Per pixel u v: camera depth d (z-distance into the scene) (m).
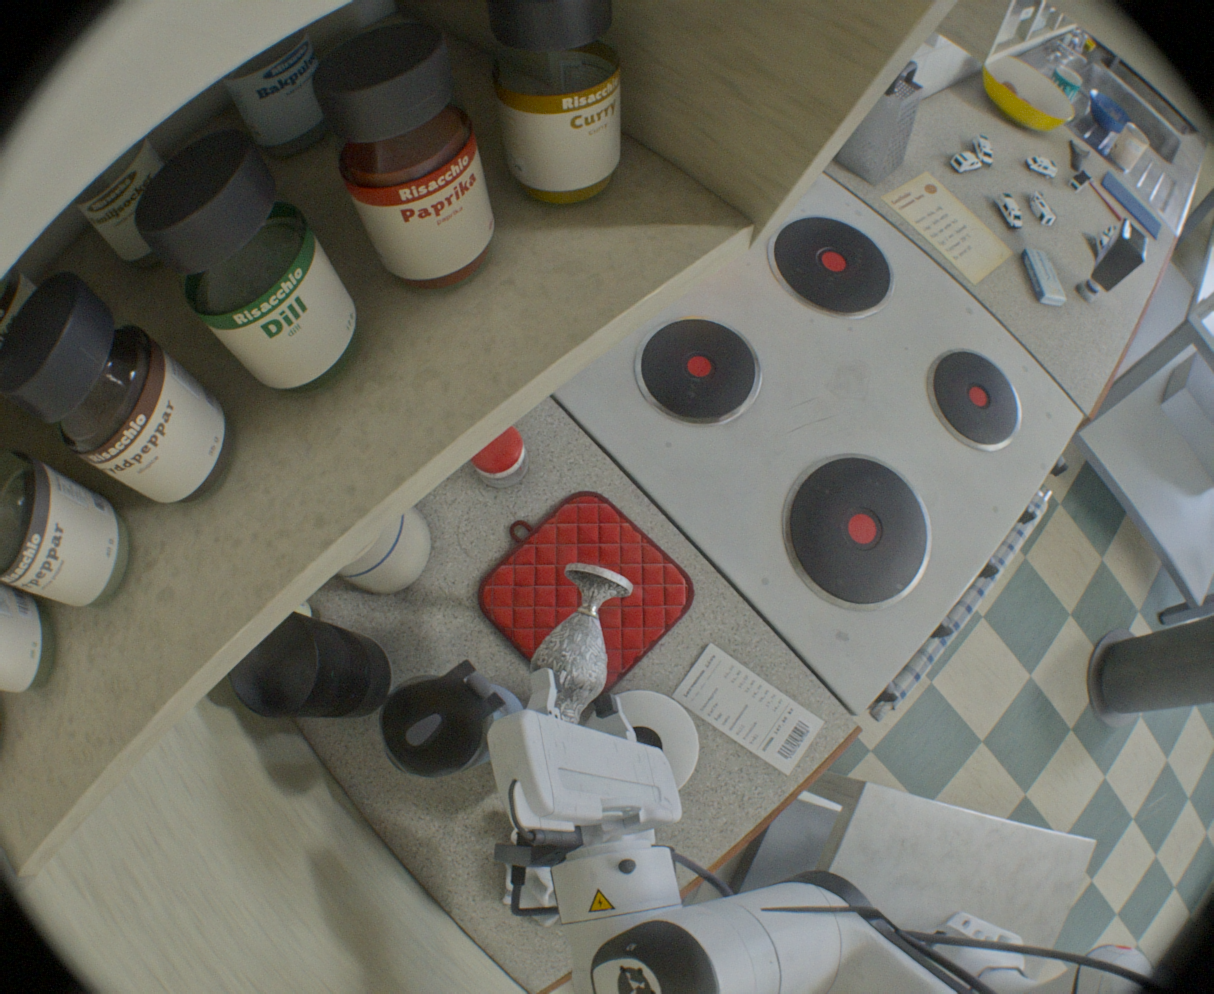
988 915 0.614
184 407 0.171
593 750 0.453
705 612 0.708
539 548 0.719
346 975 0.367
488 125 0.258
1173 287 1.701
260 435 0.211
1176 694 1.132
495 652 0.696
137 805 0.313
